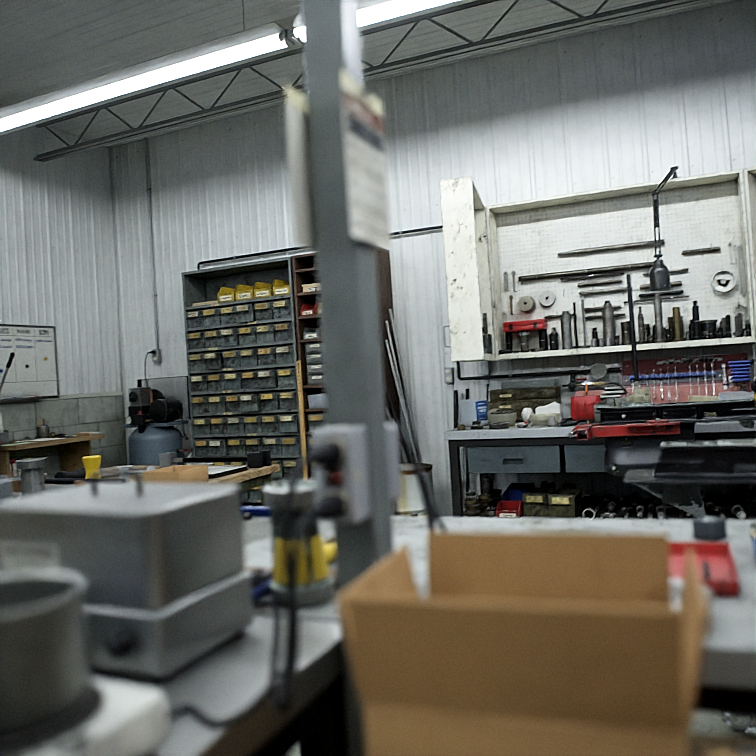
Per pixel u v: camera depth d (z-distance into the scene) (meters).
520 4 3.989
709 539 1.272
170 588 0.815
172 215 5.664
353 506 0.849
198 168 5.554
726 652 0.801
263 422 5.034
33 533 0.870
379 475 0.911
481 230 4.420
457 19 4.128
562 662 0.554
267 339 5.008
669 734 0.541
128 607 0.813
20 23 3.789
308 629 0.963
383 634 0.603
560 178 4.467
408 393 4.907
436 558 0.832
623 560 0.760
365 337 0.897
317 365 4.866
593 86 4.371
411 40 4.369
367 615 0.605
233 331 5.073
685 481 1.646
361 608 0.605
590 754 0.561
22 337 4.991
